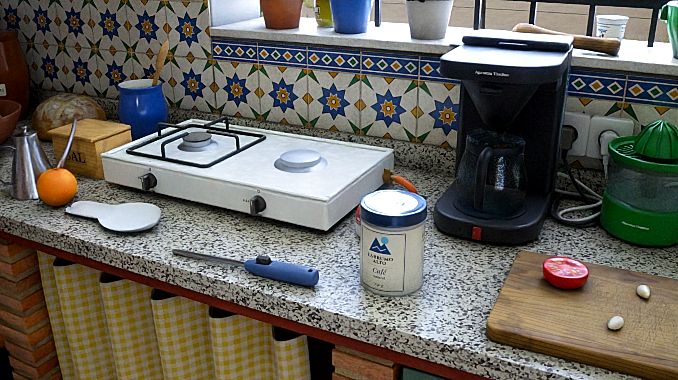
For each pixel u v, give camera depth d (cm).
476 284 96.6
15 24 190.9
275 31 150.0
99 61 179.5
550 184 117.9
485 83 100.4
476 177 102.8
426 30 136.1
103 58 178.4
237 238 111.6
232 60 157.9
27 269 133.1
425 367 87.2
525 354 80.4
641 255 104.5
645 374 75.1
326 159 128.9
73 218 119.6
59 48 185.3
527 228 106.6
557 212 120.8
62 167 133.7
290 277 96.0
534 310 85.8
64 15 179.8
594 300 87.9
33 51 191.2
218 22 160.2
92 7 173.7
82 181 137.5
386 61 139.0
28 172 127.3
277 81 153.9
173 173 123.3
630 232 106.5
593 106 122.1
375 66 140.6
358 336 89.3
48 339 141.6
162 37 165.8
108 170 131.7
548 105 112.5
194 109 169.2
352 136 148.2
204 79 164.1
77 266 126.5
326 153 132.4
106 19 172.8
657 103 116.6
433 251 106.6
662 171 100.2
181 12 160.1
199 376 122.8
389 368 91.4
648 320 83.1
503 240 106.7
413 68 136.7
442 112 137.1
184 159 129.6
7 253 128.2
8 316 137.1
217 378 113.2
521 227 106.2
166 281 104.5
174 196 125.6
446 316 88.6
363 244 93.6
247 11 170.2
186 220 118.6
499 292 94.4
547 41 108.8
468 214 110.1
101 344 134.3
